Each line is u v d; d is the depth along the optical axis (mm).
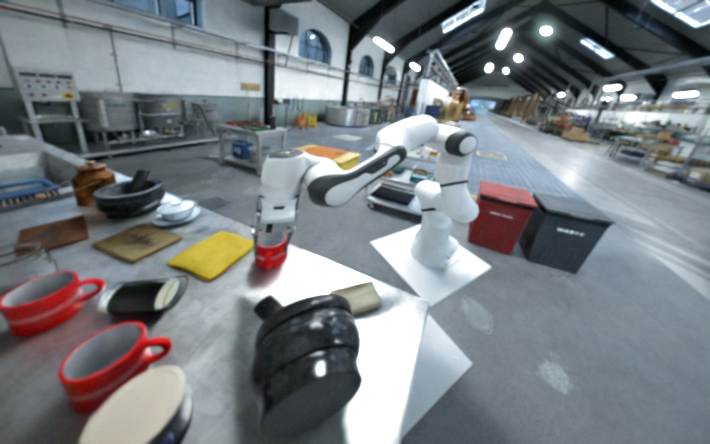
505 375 960
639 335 1192
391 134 557
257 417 314
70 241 594
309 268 588
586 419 843
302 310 351
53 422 294
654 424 846
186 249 605
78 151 2858
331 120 7758
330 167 491
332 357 301
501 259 1696
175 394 277
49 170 1278
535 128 15225
